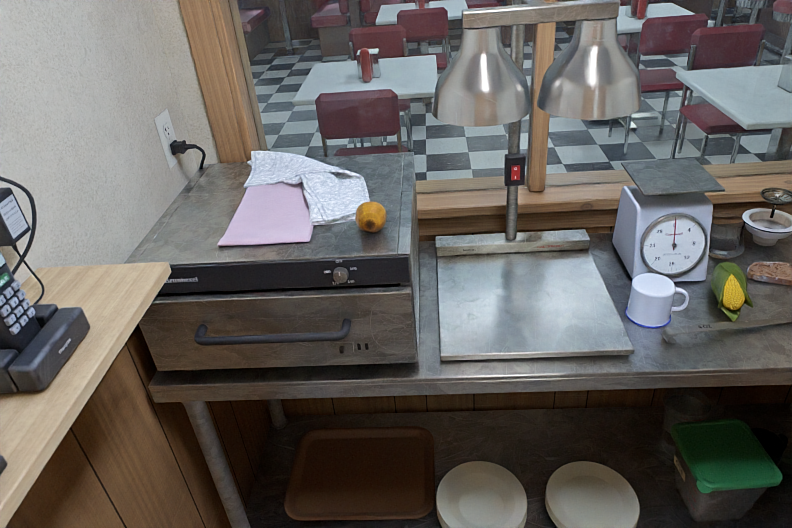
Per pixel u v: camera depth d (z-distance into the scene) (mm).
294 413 1918
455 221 1491
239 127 1383
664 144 4023
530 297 1224
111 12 1087
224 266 984
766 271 1250
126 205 1108
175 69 1317
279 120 5112
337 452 1701
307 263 974
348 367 1118
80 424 939
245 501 1681
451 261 1365
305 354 1064
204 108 1364
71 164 946
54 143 906
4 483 528
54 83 913
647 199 1238
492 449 1671
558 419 1745
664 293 1110
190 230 1088
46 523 849
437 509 1449
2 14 808
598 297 1206
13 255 808
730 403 1821
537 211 1446
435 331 1189
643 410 1749
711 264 1311
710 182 1187
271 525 1522
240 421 1670
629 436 1672
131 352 1102
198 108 1365
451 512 1437
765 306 1174
